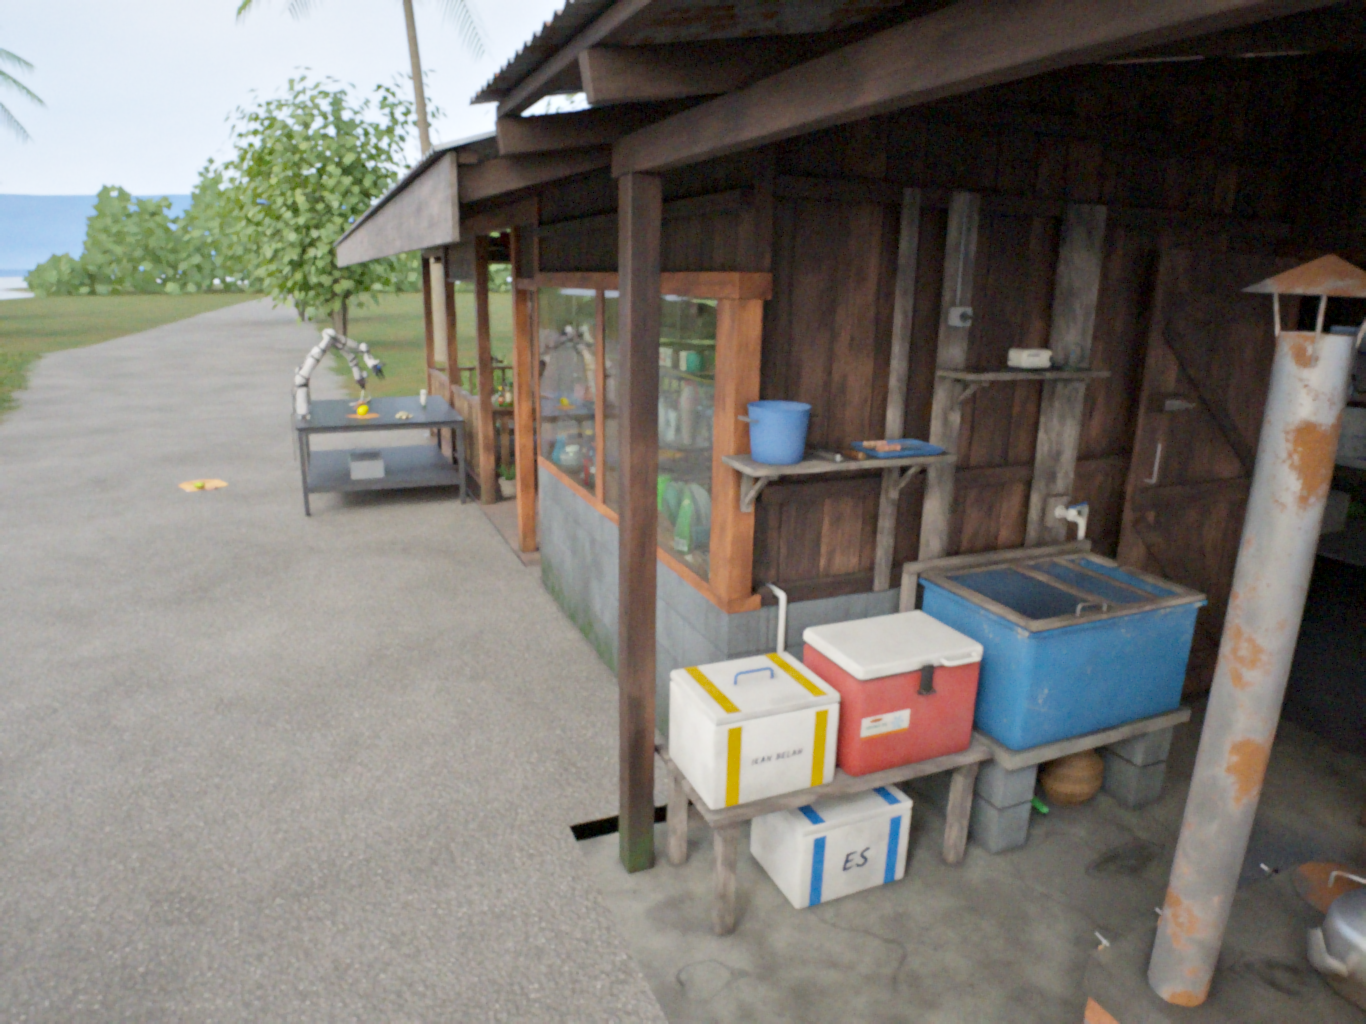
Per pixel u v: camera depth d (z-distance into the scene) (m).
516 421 5.825
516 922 2.558
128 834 2.885
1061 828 3.046
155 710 3.731
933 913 2.623
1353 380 7.055
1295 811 3.132
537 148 2.254
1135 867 2.829
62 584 5.206
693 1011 2.250
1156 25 0.856
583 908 2.625
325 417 7.092
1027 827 3.052
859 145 2.791
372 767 3.356
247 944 2.424
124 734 3.523
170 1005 2.195
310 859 2.805
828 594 3.118
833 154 2.762
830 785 2.553
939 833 3.018
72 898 2.564
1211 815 1.250
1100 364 3.437
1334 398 1.073
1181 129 3.308
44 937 2.398
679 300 3.423
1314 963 1.312
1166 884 2.745
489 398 7.048
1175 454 3.548
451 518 6.833
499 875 2.763
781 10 1.675
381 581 5.404
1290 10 0.772
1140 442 3.441
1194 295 3.338
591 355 4.400
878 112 1.372
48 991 2.209
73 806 3.022
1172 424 3.495
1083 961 2.424
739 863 2.849
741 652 3.010
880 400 3.067
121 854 2.780
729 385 2.776
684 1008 2.259
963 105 2.835
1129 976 1.389
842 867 2.659
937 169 2.925
